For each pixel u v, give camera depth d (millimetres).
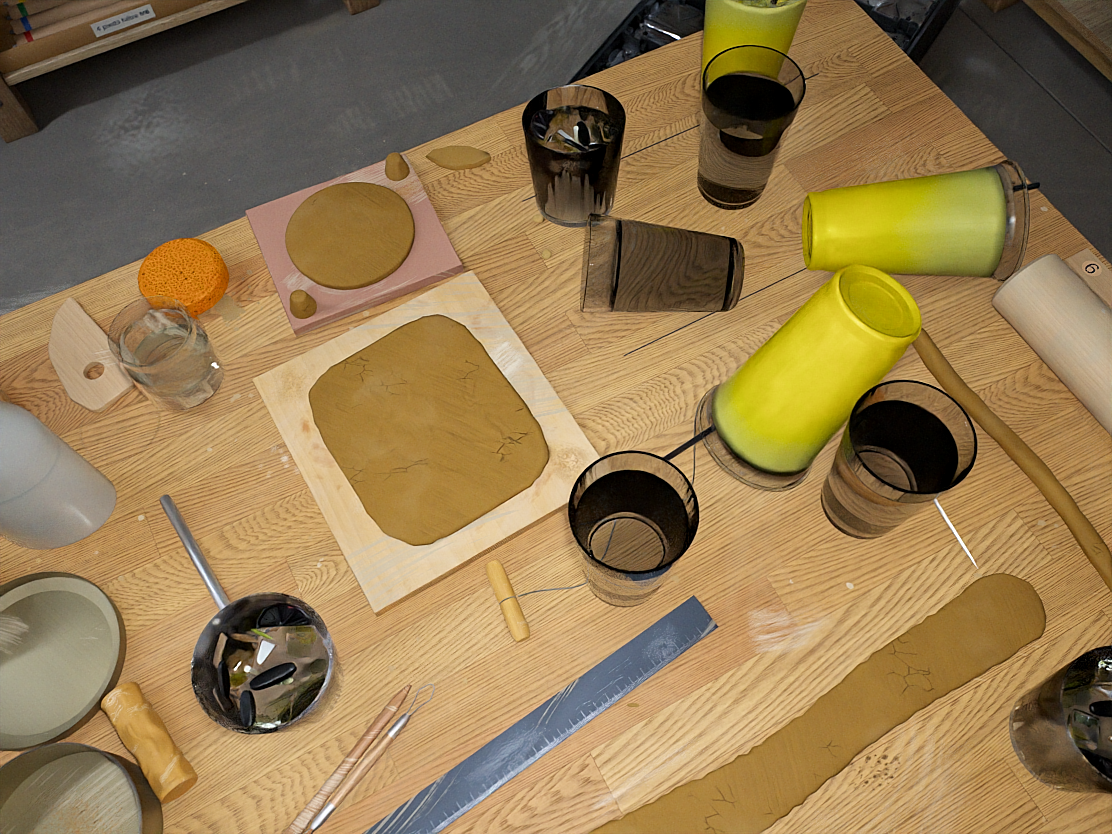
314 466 705
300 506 703
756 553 683
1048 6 1943
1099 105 1928
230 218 1823
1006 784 612
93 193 1854
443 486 690
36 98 1969
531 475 693
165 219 1824
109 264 1778
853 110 872
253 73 1994
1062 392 739
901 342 571
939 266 743
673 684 642
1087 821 602
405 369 734
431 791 612
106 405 739
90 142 1913
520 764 619
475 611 666
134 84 1983
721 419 669
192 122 1934
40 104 1961
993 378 745
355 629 662
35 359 763
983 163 842
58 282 1761
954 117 867
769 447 648
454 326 751
